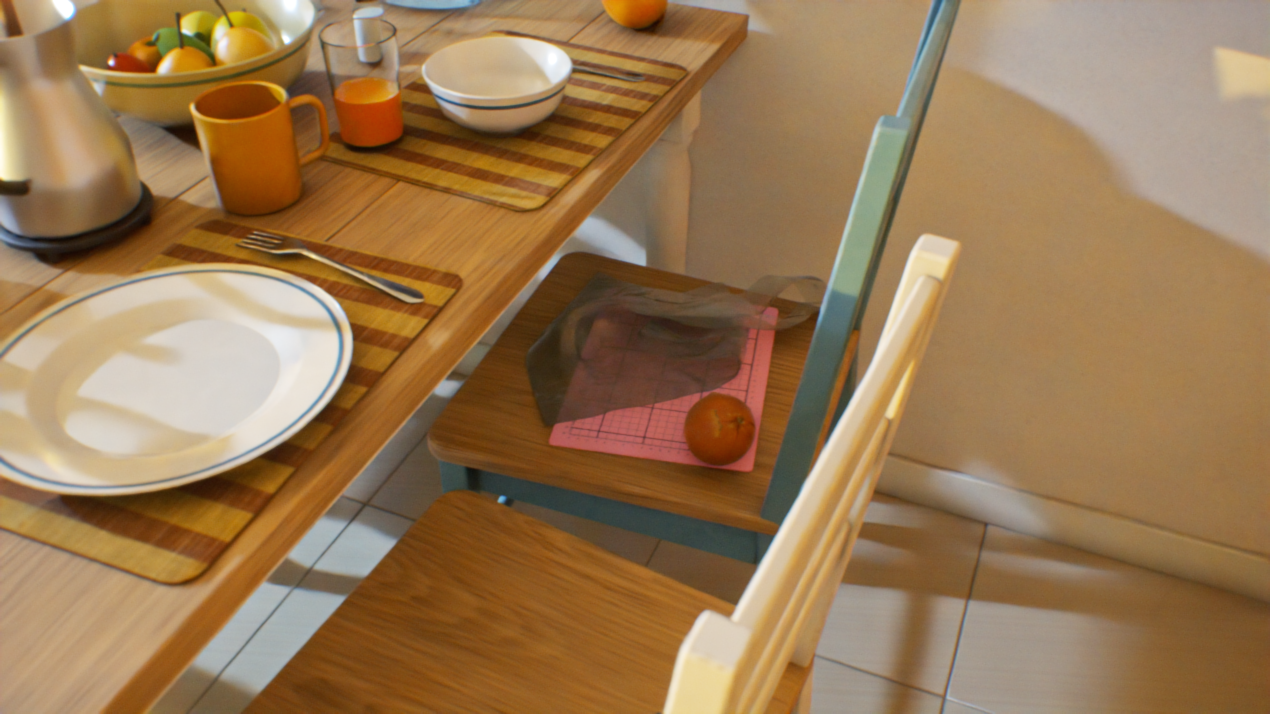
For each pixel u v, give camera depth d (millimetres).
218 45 1109
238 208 999
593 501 1206
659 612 1026
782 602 537
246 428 750
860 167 1495
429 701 949
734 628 472
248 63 1061
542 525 1111
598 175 1071
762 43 1451
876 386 623
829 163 1510
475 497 1141
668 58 1292
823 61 1432
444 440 1209
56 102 892
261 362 826
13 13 874
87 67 1043
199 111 981
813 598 801
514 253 960
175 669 648
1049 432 1614
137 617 649
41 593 662
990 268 1504
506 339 1353
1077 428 1592
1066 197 1407
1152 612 1605
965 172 1441
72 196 918
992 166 1422
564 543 1092
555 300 1419
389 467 1831
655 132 1187
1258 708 1479
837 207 1543
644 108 1180
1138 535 1640
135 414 778
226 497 722
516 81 1177
